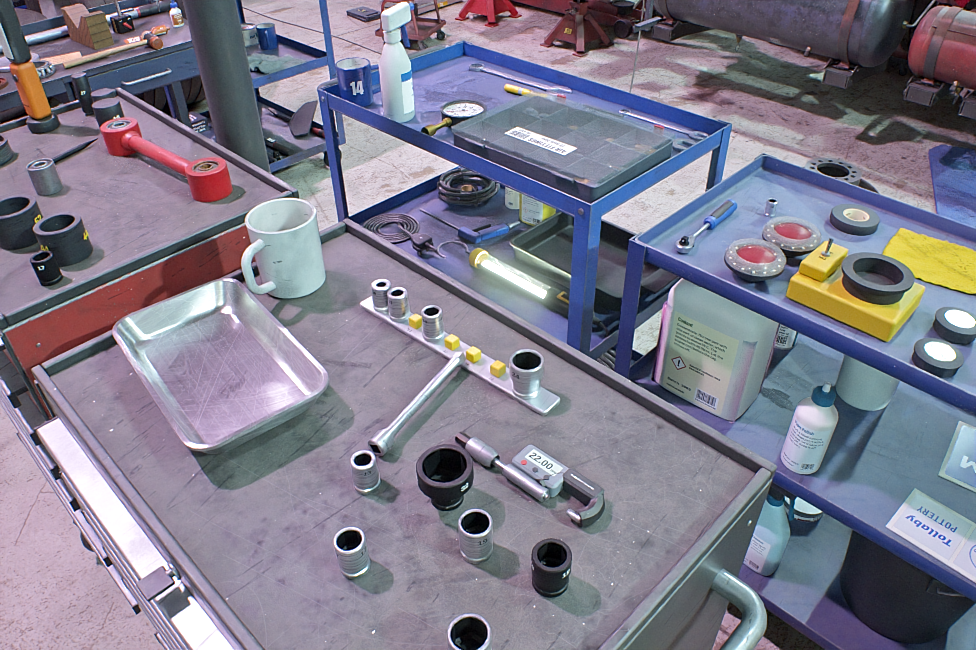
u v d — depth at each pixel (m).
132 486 0.653
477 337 0.828
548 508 0.644
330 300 0.887
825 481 1.287
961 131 3.620
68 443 0.765
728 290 1.169
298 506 0.649
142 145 1.172
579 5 4.464
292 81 4.253
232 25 1.426
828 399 1.209
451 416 0.733
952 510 1.228
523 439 0.708
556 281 1.781
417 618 0.564
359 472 0.640
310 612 0.568
